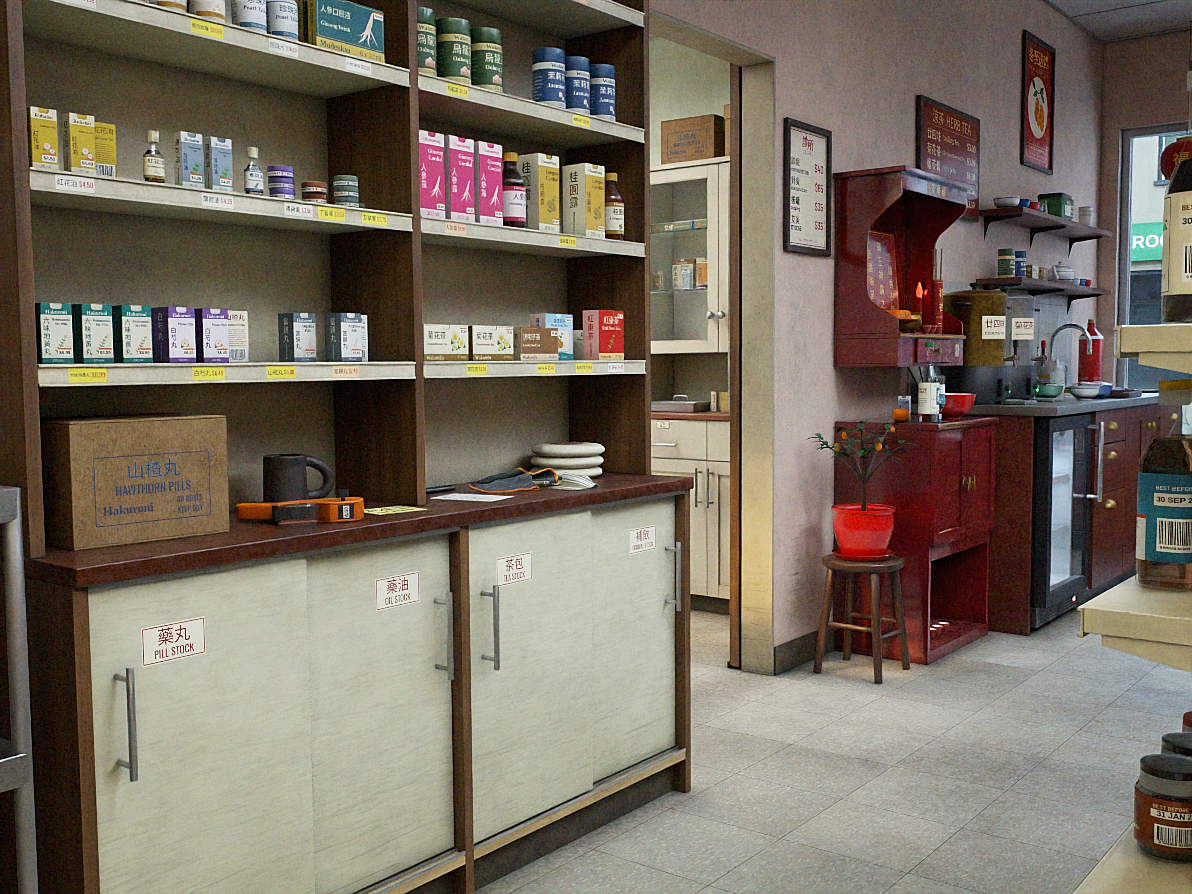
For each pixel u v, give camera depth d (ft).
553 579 8.432
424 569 7.535
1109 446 17.135
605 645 9.064
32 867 5.314
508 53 9.589
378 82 7.701
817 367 14.064
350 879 7.154
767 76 13.037
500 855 8.257
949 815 9.340
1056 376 17.941
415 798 7.552
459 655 7.715
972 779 10.135
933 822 9.202
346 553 7.029
